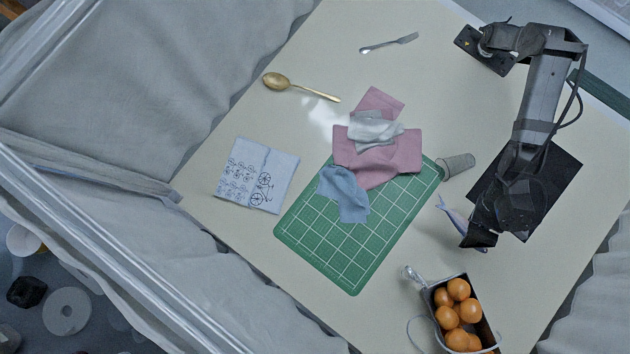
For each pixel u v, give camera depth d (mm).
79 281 1061
